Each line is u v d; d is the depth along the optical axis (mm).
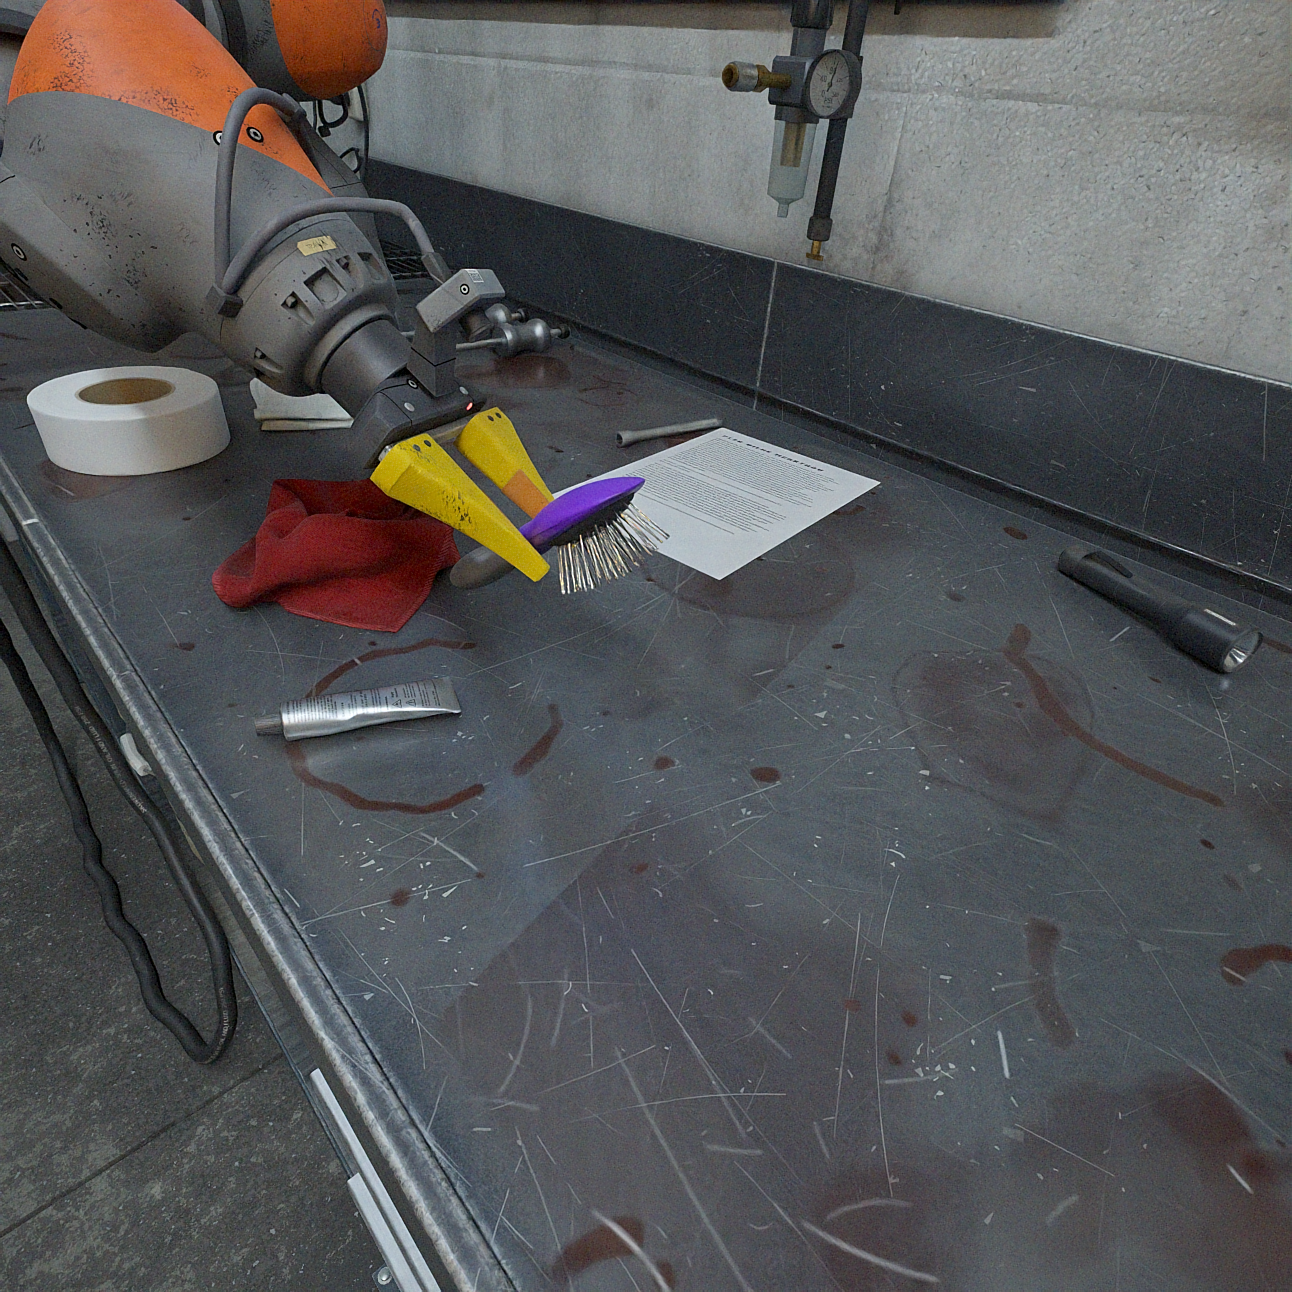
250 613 575
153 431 728
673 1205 292
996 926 401
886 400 1015
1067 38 769
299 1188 1048
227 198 381
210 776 445
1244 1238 297
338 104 1688
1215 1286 285
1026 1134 321
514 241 1460
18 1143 1070
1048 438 885
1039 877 429
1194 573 825
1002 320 877
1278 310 724
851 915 400
